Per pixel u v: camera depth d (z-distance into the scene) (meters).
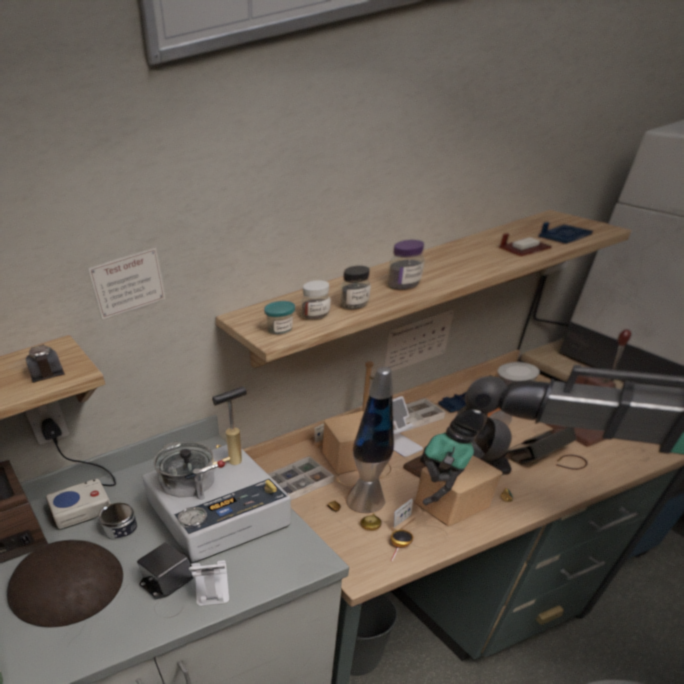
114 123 0.987
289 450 1.625
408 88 1.130
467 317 1.603
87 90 0.943
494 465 1.436
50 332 1.192
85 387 1.072
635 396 0.983
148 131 1.014
